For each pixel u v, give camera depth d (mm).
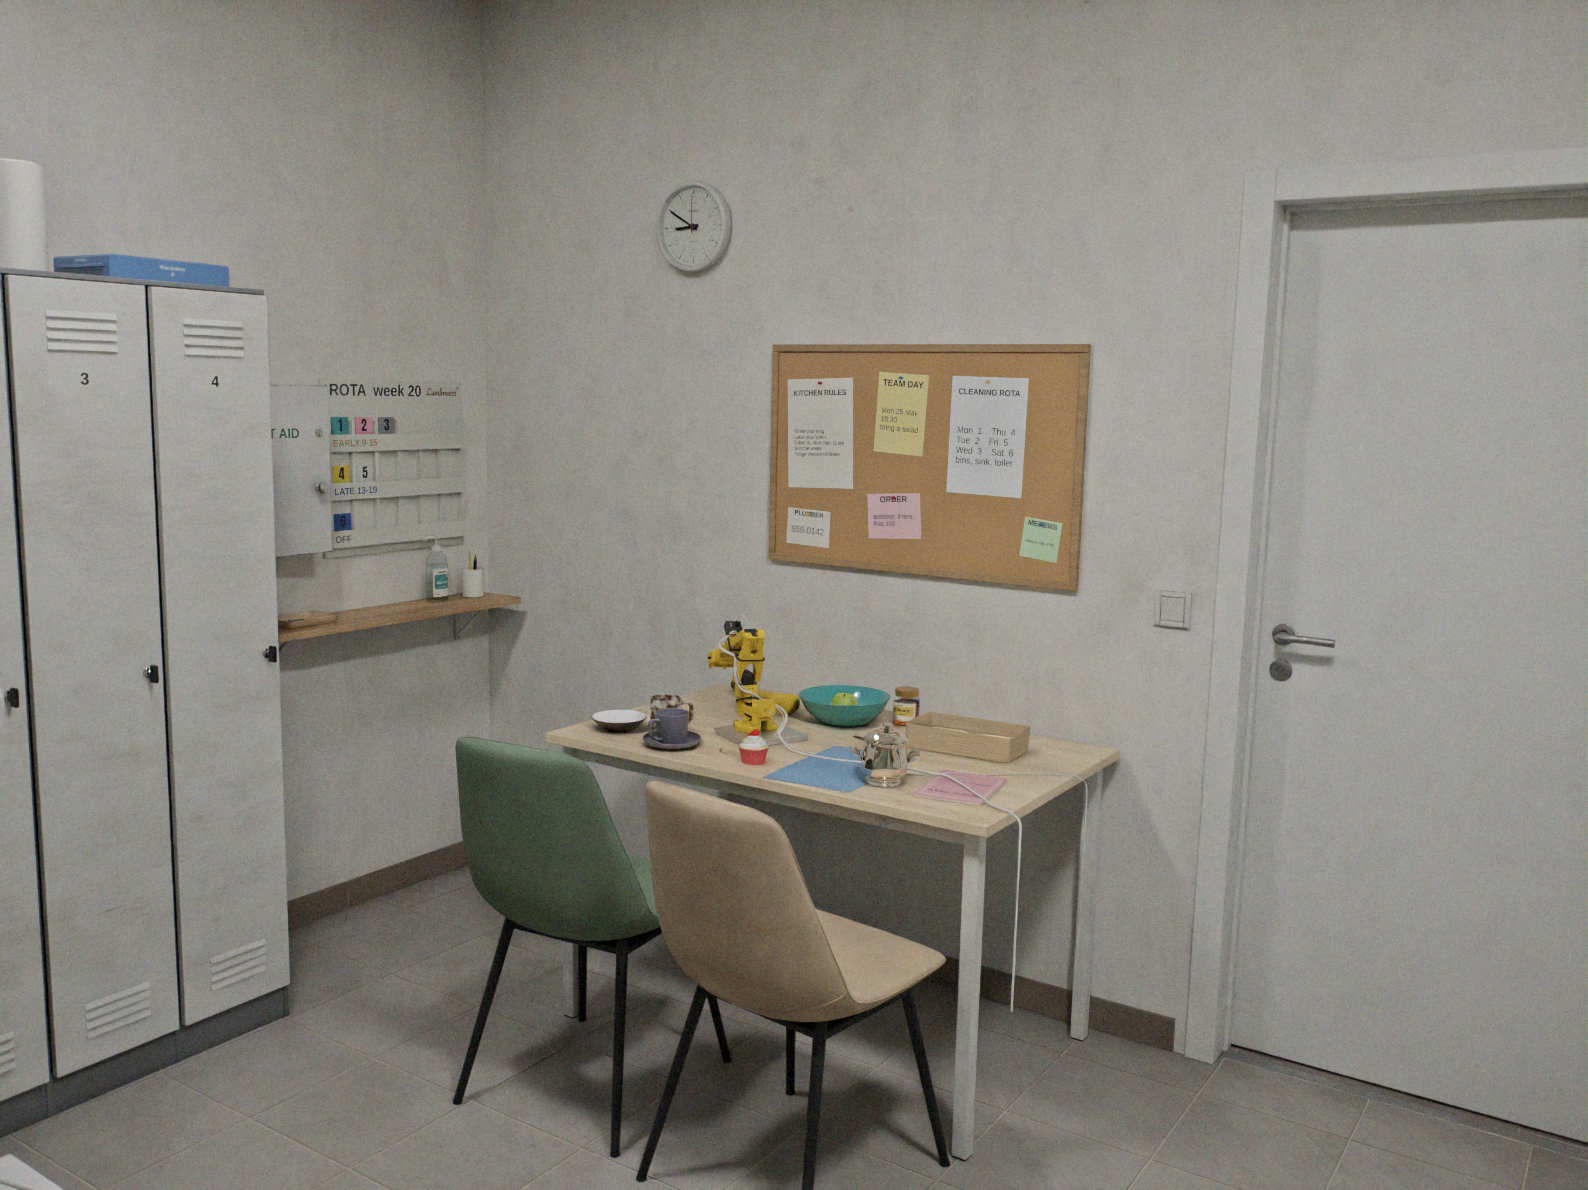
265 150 3653
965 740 3191
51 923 2868
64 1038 2917
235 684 3180
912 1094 3105
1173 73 3082
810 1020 2504
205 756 3133
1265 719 3233
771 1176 2768
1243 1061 3292
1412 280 2953
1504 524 2906
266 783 3278
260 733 3250
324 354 3873
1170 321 3147
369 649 4112
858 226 3576
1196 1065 3270
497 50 4214
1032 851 3494
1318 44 2907
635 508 4107
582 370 4164
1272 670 3205
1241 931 3322
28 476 2737
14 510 2740
